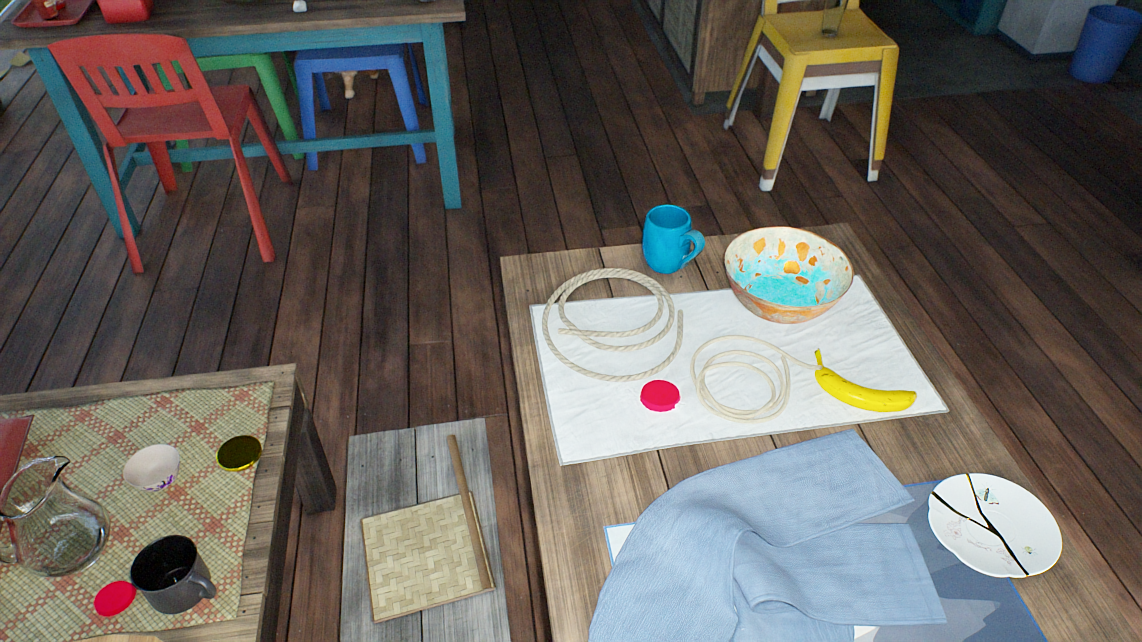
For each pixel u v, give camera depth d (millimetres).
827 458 1146
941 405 1223
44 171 3094
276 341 2389
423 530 1399
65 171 3094
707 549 999
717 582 984
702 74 3386
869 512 1077
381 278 2608
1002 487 1093
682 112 3436
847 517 1070
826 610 963
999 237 2767
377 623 1278
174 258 2689
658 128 3333
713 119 3389
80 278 2617
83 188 3005
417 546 1376
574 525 1068
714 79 3410
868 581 1002
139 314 2480
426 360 2329
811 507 1083
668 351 1311
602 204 2921
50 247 2735
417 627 1273
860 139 3263
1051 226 2822
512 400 2213
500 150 3204
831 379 1223
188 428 1600
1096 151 3191
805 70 2717
